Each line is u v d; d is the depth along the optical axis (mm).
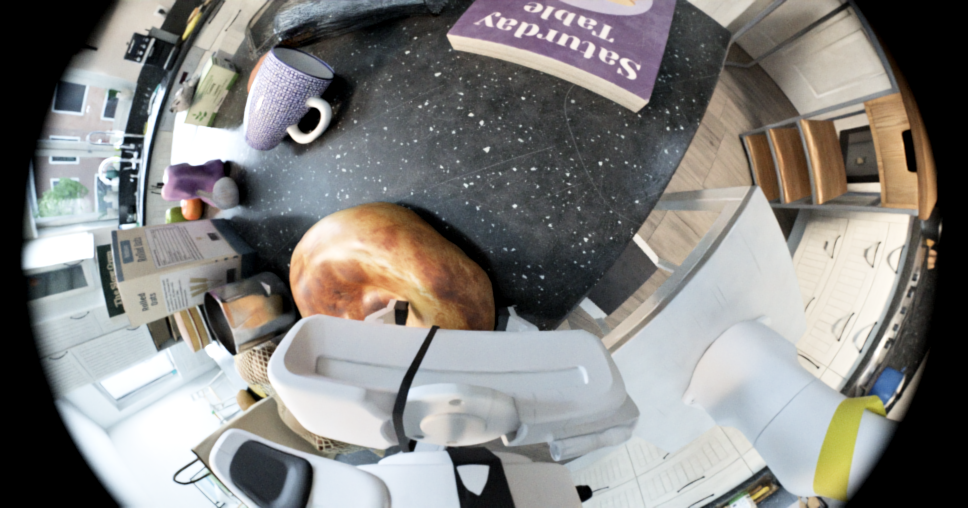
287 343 94
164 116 441
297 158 219
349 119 202
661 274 1016
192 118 197
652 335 220
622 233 182
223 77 195
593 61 137
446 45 175
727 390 150
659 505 458
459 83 181
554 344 139
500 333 147
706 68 132
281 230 239
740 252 185
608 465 985
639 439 988
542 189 187
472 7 140
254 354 236
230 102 232
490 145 187
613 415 94
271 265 252
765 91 637
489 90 179
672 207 383
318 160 215
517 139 183
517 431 99
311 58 169
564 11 129
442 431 89
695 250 230
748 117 736
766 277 179
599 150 174
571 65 141
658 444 243
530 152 184
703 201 275
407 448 80
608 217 182
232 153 243
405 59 183
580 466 1206
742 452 363
